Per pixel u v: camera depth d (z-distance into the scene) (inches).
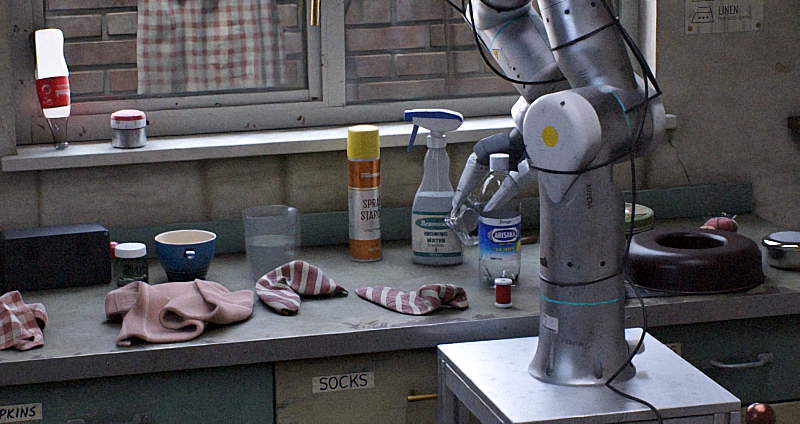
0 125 142.18
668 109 155.00
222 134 149.40
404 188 150.82
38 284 137.75
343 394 128.59
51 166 142.51
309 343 126.26
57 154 142.85
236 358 125.23
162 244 137.96
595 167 115.86
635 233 144.34
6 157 142.07
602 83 118.51
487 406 117.39
